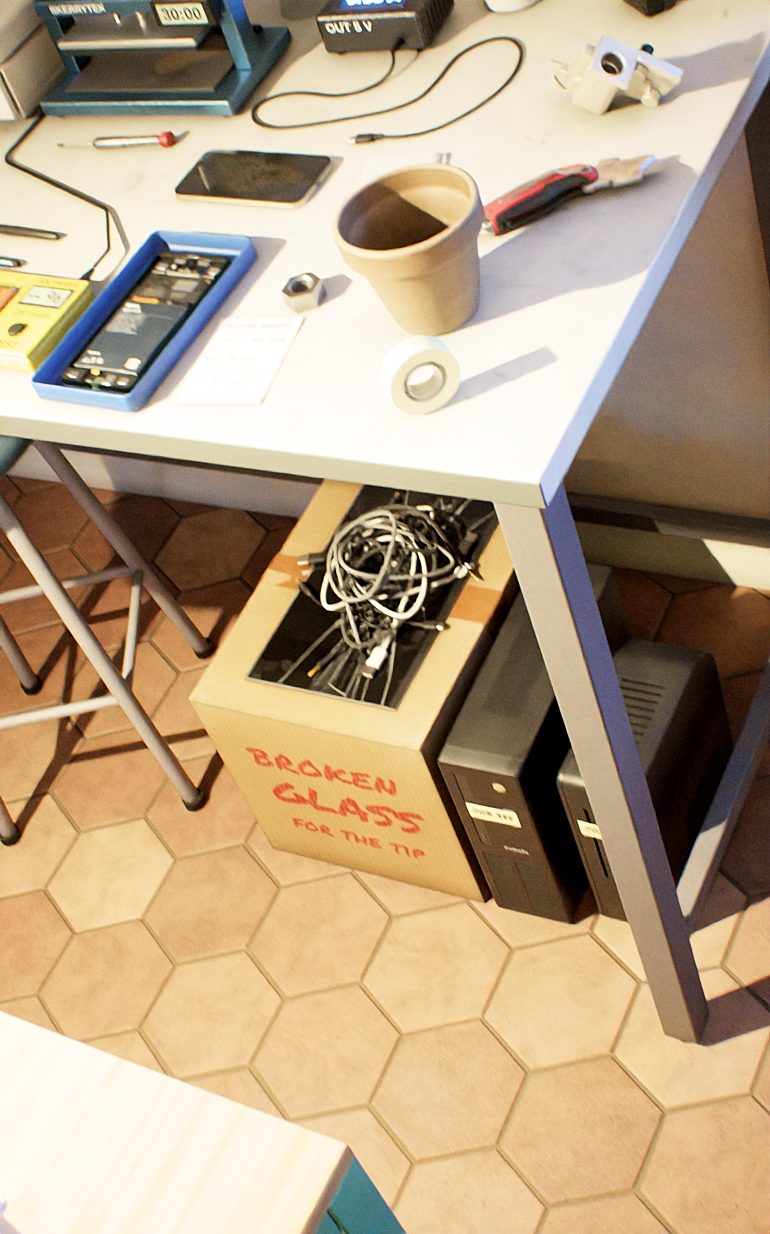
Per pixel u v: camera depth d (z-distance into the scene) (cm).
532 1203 179.3
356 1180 106.0
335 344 137.1
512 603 198.7
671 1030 184.8
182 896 218.5
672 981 176.0
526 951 199.8
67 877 225.5
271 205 152.3
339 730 189.0
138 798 231.2
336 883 213.4
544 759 185.8
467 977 199.7
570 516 132.7
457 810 190.3
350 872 214.3
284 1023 202.1
